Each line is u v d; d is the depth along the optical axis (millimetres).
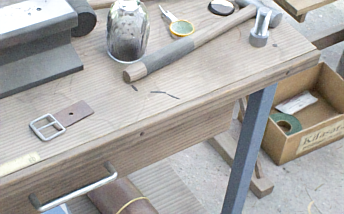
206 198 1862
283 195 1894
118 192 1430
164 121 939
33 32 906
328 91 2154
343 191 1924
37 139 883
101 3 1060
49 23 913
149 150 1017
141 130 921
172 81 987
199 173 1924
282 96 2140
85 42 1033
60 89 954
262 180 1872
